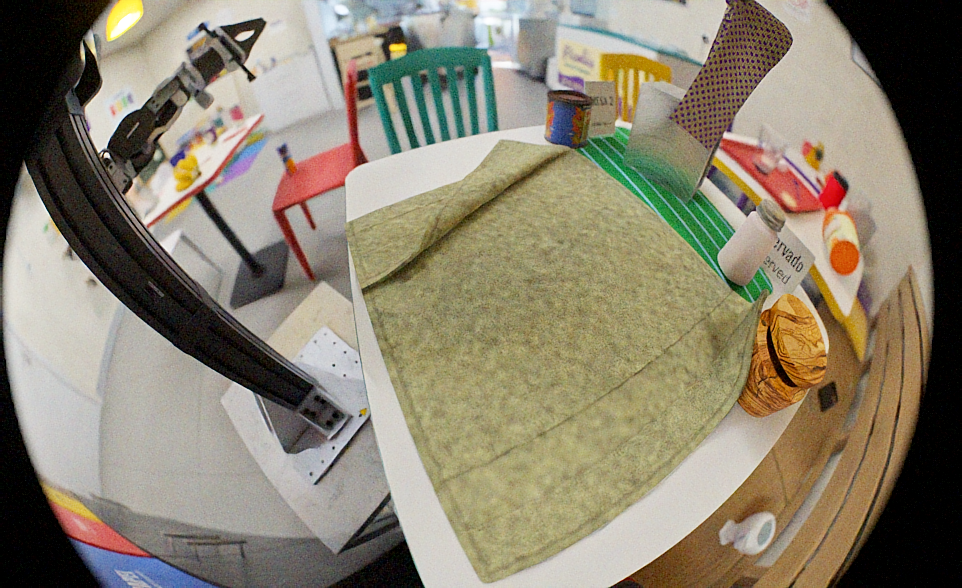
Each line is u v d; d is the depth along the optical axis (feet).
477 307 0.869
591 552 0.472
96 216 0.259
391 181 1.319
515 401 0.705
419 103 2.672
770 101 2.432
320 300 2.055
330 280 4.210
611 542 0.478
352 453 1.432
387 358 0.796
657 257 0.916
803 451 0.950
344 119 8.536
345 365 1.711
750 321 0.607
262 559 0.984
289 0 5.361
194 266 4.968
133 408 2.895
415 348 0.808
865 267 1.337
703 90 0.515
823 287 0.809
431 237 0.976
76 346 2.193
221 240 5.333
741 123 3.485
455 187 1.160
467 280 0.927
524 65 9.331
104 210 0.290
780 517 0.740
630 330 0.782
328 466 1.367
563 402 0.691
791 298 0.546
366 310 0.908
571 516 0.527
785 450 1.037
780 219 0.549
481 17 9.049
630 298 0.843
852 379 0.997
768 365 0.496
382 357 0.813
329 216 5.145
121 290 0.405
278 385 1.168
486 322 0.838
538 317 0.834
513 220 1.067
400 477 0.624
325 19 6.823
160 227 6.745
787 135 2.442
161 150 6.259
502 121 6.989
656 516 0.491
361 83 8.140
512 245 0.997
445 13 6.417
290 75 7.486
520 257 0.965
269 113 8.346
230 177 7.483
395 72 2.322
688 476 0.531
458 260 0.977
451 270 0.955
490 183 1.120
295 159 7.107
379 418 0.713
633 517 0.505
